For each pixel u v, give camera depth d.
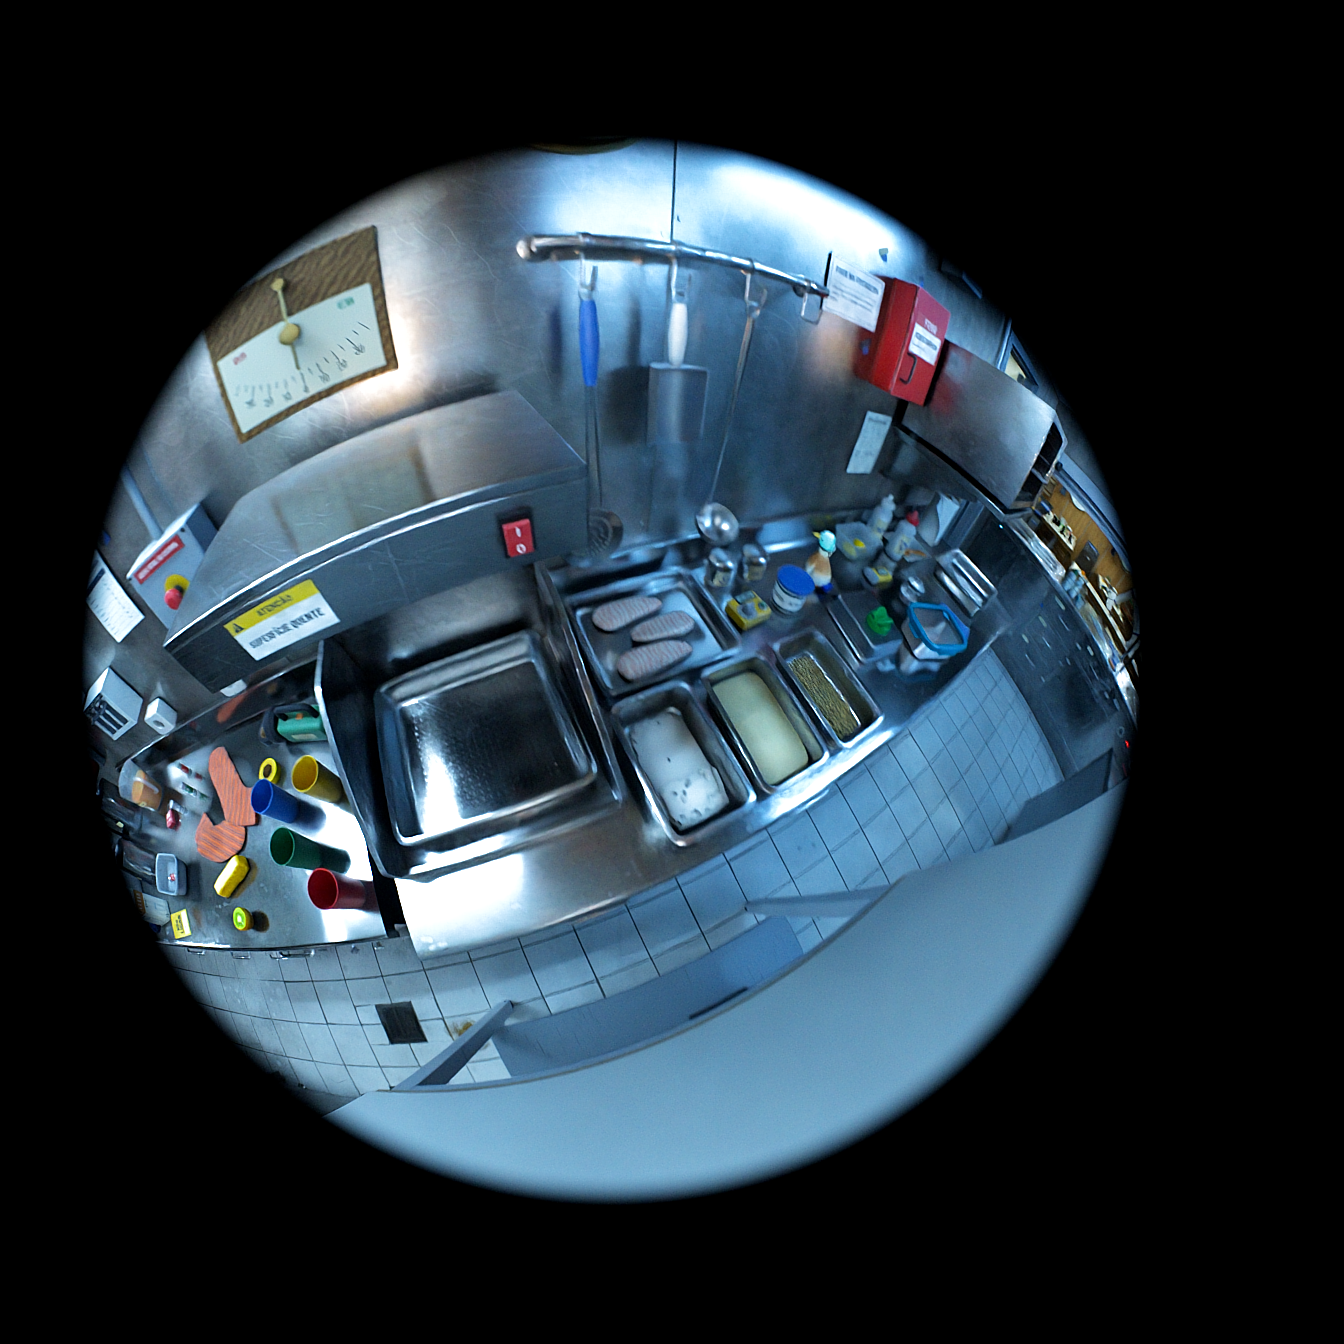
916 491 1.087
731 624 0.785
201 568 0.211
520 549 0.278
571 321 0.395
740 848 1.373
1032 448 0.374
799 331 0.482
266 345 0.202
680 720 0.694
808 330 0.481
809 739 0.630
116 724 0.314
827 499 0.950
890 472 0.880
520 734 0.668
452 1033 0.900
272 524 0.233
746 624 0.801
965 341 0.480
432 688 0.702
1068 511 2.583
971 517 1.603
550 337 0.407
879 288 0.373
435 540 0.247
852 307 0.426
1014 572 1.606
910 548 1.094
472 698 0.707
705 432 0.648
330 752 0.638
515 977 1.073
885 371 0.550
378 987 0.962
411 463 0.266
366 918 0.469
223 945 0.342
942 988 0.164
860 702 0.685
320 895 0.426
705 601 0.840
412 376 0.374
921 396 0.594
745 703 0.697
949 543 1.869
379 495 0.237
